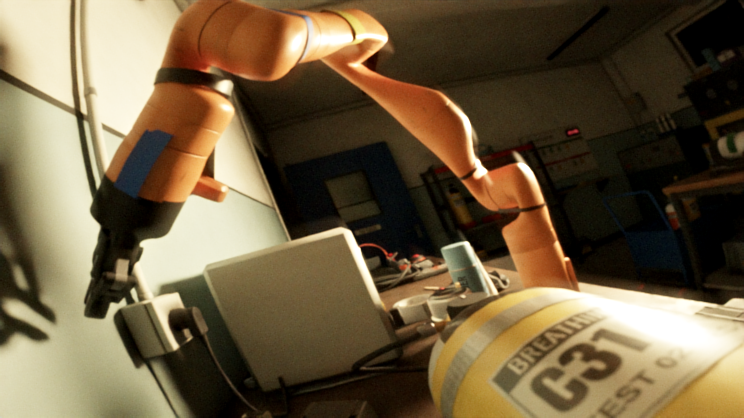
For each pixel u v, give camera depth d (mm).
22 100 343
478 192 645
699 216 1840
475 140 3919
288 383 556
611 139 4002
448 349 224
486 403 149
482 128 3939
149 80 852
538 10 2534
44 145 375
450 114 553
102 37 616
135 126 251
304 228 3739
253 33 231
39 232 325
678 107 3270
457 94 3977
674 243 1671
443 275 1287
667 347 97
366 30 442
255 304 570
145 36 906
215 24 232
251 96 2989
